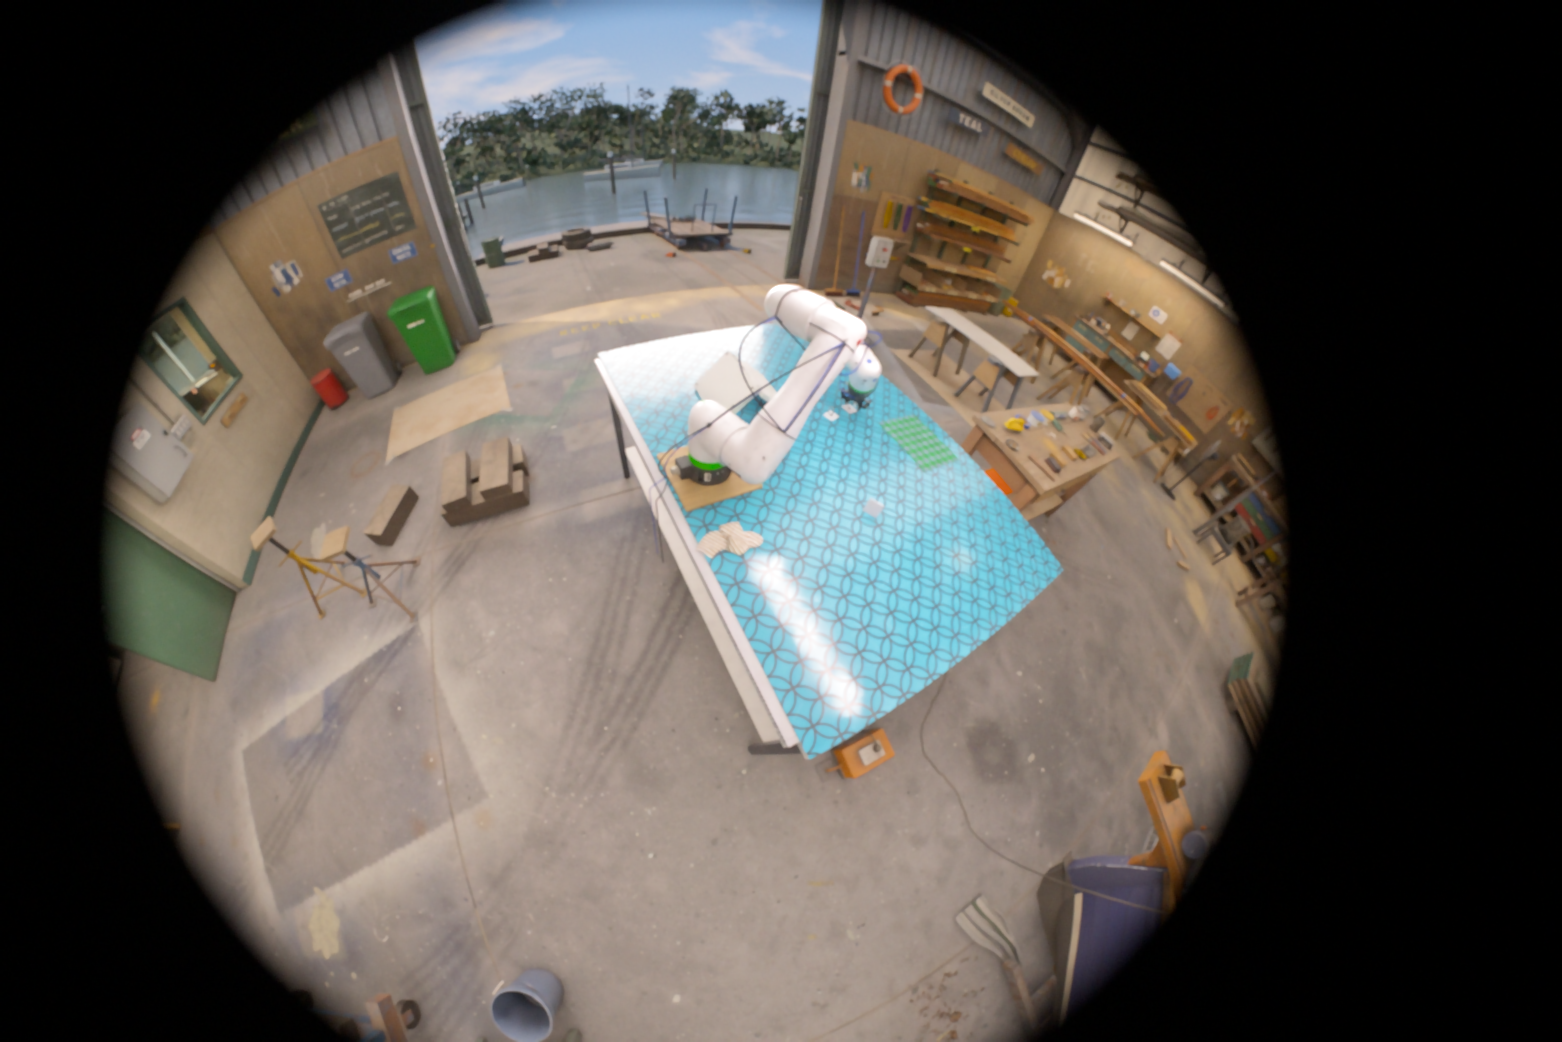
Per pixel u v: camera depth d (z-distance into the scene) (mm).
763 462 909
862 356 1078
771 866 1295
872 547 1070
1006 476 1640
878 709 822
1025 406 3291
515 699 1657
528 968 989
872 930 1101
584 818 1391
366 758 1409
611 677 1739
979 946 971
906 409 1467
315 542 2108
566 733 1588
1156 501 2668
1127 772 1303
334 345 2396
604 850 1321
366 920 962
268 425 2230
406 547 2099
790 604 969
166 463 1080
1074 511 2438
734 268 4864
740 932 1136
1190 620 1834
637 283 4423
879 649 903
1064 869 797
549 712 1635
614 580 2014
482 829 1317
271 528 1287
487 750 1515
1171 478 3002
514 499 2192
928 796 1419
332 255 2032
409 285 2713
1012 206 3273
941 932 1049
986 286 4767
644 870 1282
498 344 3516
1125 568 2130
